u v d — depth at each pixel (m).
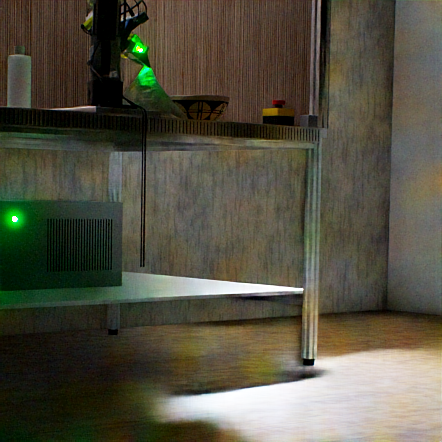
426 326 5.299
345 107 5.781
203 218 5.276
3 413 3.055
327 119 3.976
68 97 4.604
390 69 5.960
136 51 3.733
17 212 3.749
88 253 3.925
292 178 5.593
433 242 5.839
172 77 4.512
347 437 2.839
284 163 5.556
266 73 4.165
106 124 3.389
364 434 2.879
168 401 3.277
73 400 3.263
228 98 3.895
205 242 5.291
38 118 3.249
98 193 4.921
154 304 5.138
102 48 3.529
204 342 4.579
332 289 5.806
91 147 4.631
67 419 2.992
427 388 3.587
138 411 3.120
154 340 4.610
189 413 3.106
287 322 5.350
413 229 5.922
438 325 5.350
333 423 3.009
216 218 5.322
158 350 4.323
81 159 4.858
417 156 5.889
